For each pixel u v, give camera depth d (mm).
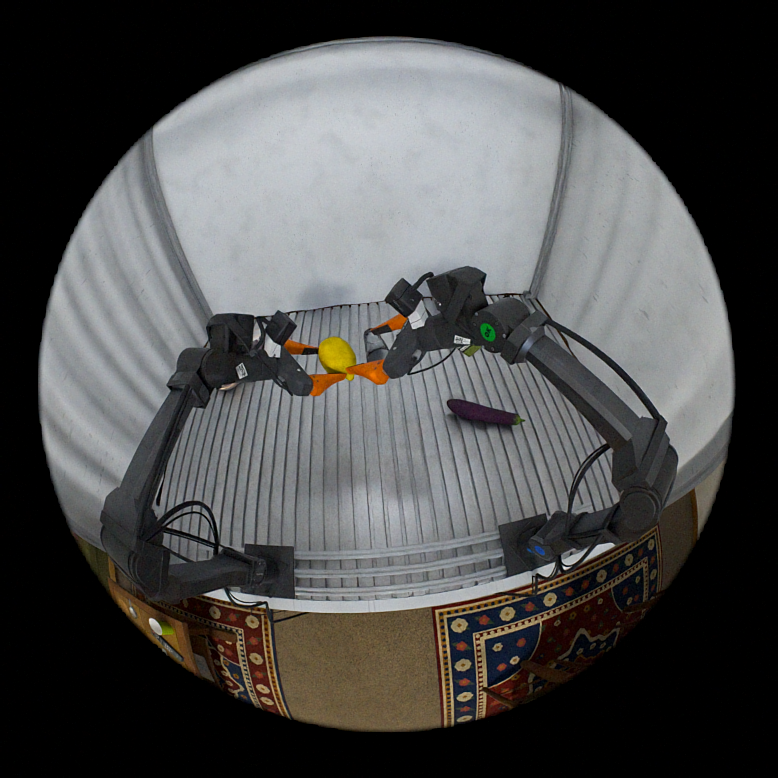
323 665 854
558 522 423
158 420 267
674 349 435
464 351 925
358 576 523
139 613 508
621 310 624
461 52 333
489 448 716
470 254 975
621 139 318
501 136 610
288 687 730
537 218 849
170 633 494
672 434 454
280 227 826
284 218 801
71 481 295
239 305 1054
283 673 794
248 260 902
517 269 1039
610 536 258
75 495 293
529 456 691
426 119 580
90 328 424
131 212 494
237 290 999
